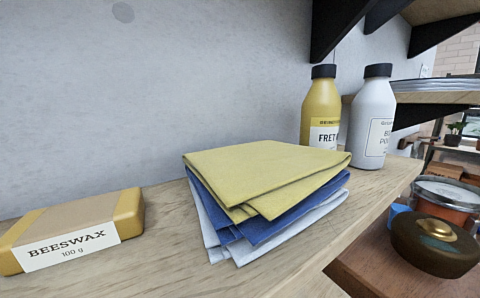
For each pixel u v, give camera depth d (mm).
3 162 131
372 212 144
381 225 602
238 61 234
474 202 452
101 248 107
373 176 207
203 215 130
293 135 337
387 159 267
